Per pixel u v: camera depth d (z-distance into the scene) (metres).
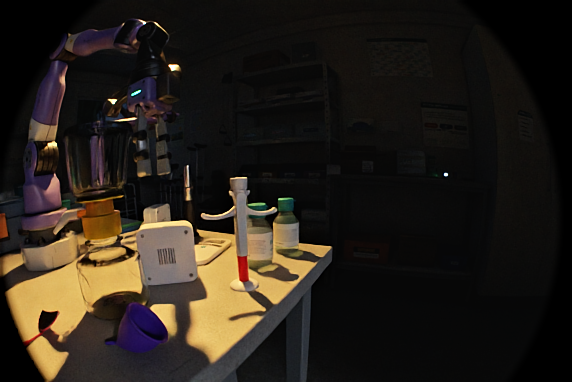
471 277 1.435
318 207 2.191
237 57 2.506
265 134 2.533
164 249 0.308
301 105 2.076
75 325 0.188
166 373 0.156
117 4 1.269
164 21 1.835
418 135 1.882
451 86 1.629
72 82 2.202
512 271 1.183
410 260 1.735
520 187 1.090
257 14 1.987
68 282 0.281
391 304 1.657
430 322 1.352
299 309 0.458
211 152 2.884
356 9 1.795
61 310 0.206
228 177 2.832
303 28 2.085
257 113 2.383
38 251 0.292
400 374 0.968
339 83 2.098
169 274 0.315
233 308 0.265
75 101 2.343
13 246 0.364
